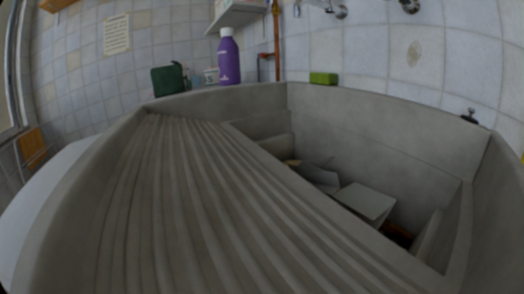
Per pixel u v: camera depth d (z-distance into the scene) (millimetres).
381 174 380
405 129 300
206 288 70
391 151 344
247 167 265
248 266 96
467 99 185
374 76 384
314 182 525
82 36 524
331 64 496
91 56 637
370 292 80
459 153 194
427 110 245
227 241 115
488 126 147
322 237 143
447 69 209
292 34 599
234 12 662
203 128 410
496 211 56
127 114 278
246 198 182
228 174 224
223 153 294
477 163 157
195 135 347
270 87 602
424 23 212
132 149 188
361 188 421
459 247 88
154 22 825
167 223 109
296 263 109
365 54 383
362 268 105
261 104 608
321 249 125
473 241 78
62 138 639
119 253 64
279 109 657
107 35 655
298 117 627
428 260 150
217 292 71
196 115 497
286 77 715
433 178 254
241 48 1016
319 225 163
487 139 133
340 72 477
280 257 109
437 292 61
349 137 450
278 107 652
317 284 91
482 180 124
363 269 104
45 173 203
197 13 964
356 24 368
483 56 118
